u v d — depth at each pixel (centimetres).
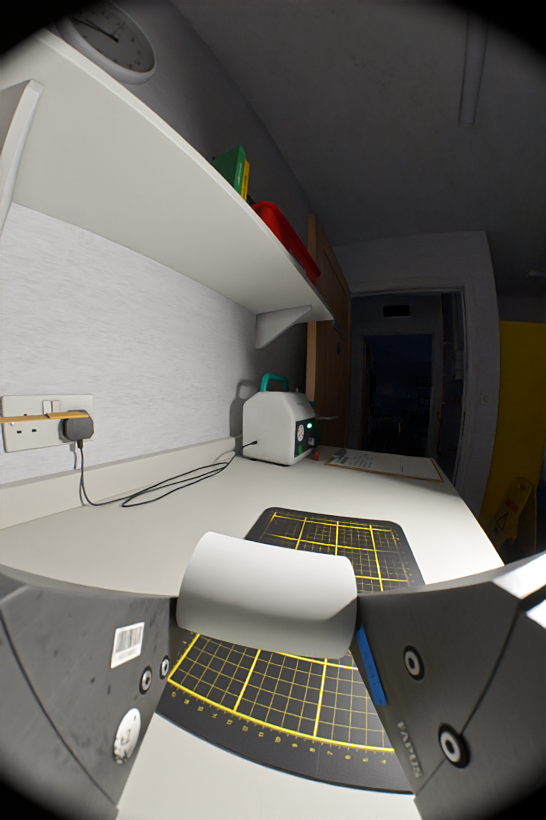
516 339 109.8
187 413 53.4
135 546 22.7
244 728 6.7
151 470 41.9
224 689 9.0
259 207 37.2
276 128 64.4
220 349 62.0
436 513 31.5
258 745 5.8
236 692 8.9
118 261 32.9
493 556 19.0
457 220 103.5
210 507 34.8
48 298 24.1
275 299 63.0
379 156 73.6
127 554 21.0
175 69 24.0
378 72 33.0
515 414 114.8
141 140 13.8
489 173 61.4
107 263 31.2
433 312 223.9
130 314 37.5
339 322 127.4
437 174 74.7
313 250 83.5
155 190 21.7
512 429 116.4
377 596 5.2
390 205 107.4
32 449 24.6
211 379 60.0
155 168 18.1
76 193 18.3
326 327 102.4
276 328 72.4
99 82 6.4
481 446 123.9
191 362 53.1
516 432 114.9
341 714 7.4
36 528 20.9
